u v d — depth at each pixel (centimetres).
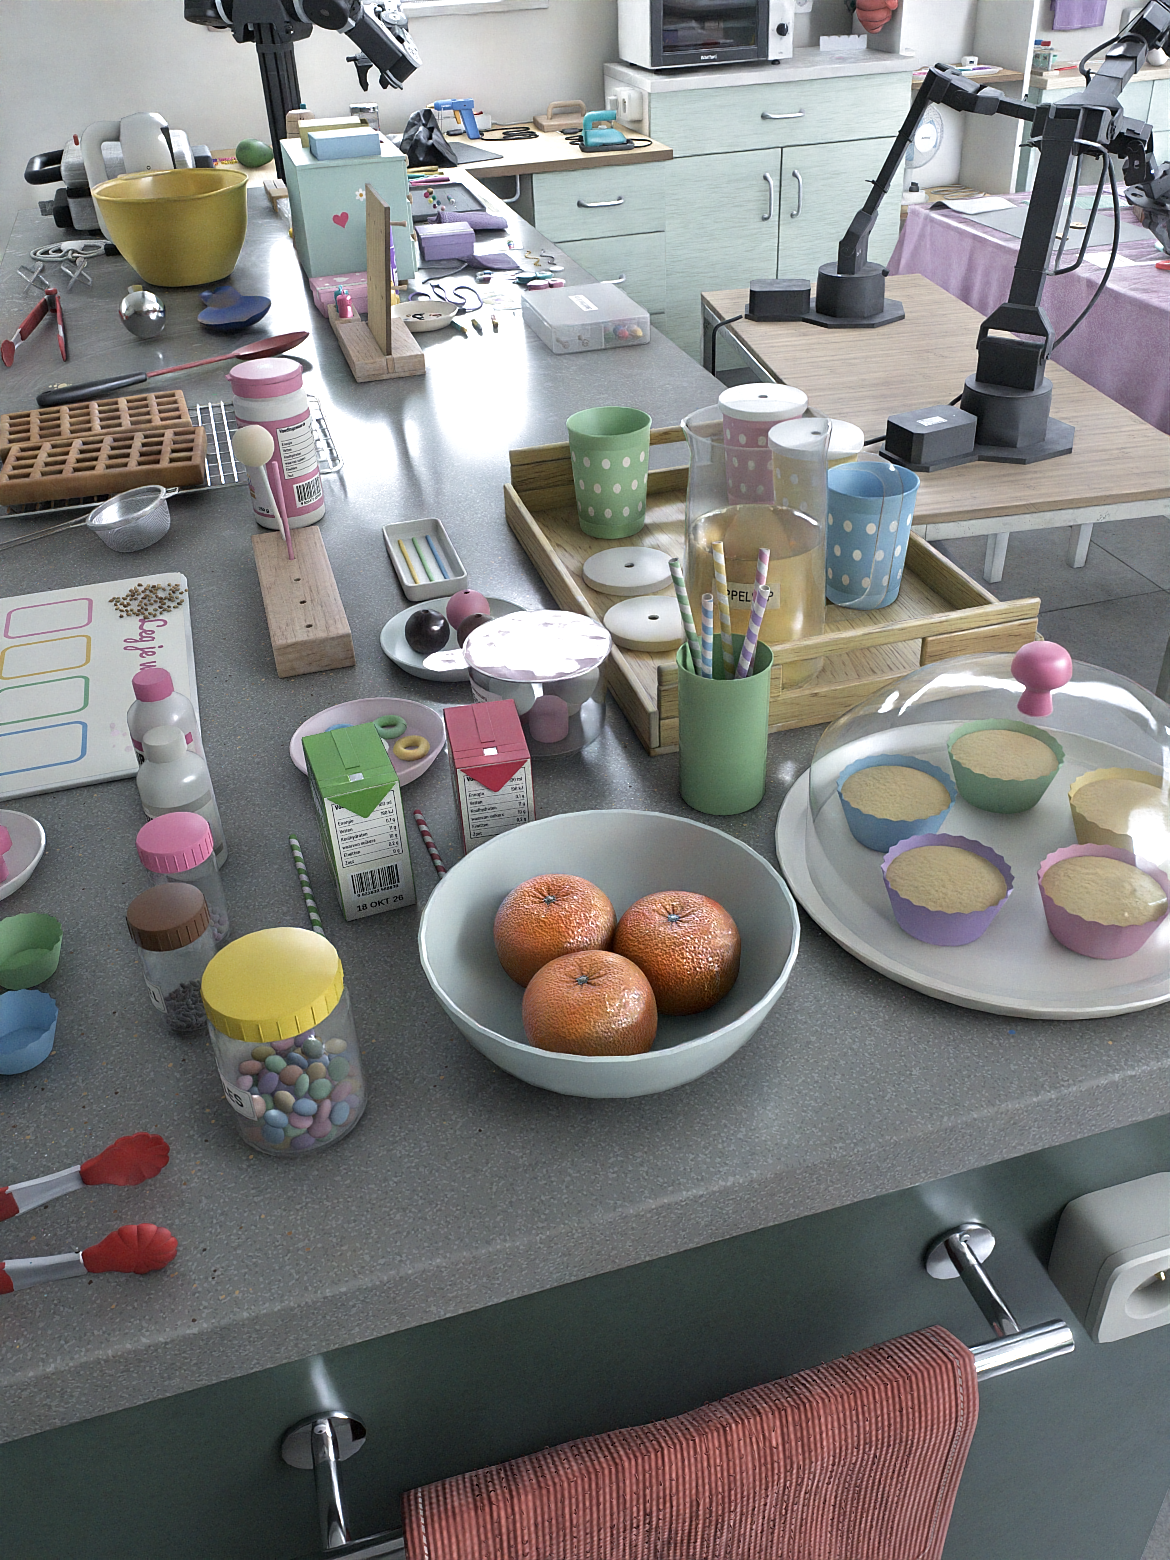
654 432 115.8
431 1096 62.1
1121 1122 63.6
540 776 83.6
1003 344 189.2
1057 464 188.1
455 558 107.7
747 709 75.4
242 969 56.9
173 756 72.4
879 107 379.6
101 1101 62.6
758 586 75.7
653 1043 63.7
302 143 182.3
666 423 135.3
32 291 190.2
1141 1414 86.4
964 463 189.5
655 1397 68.6
